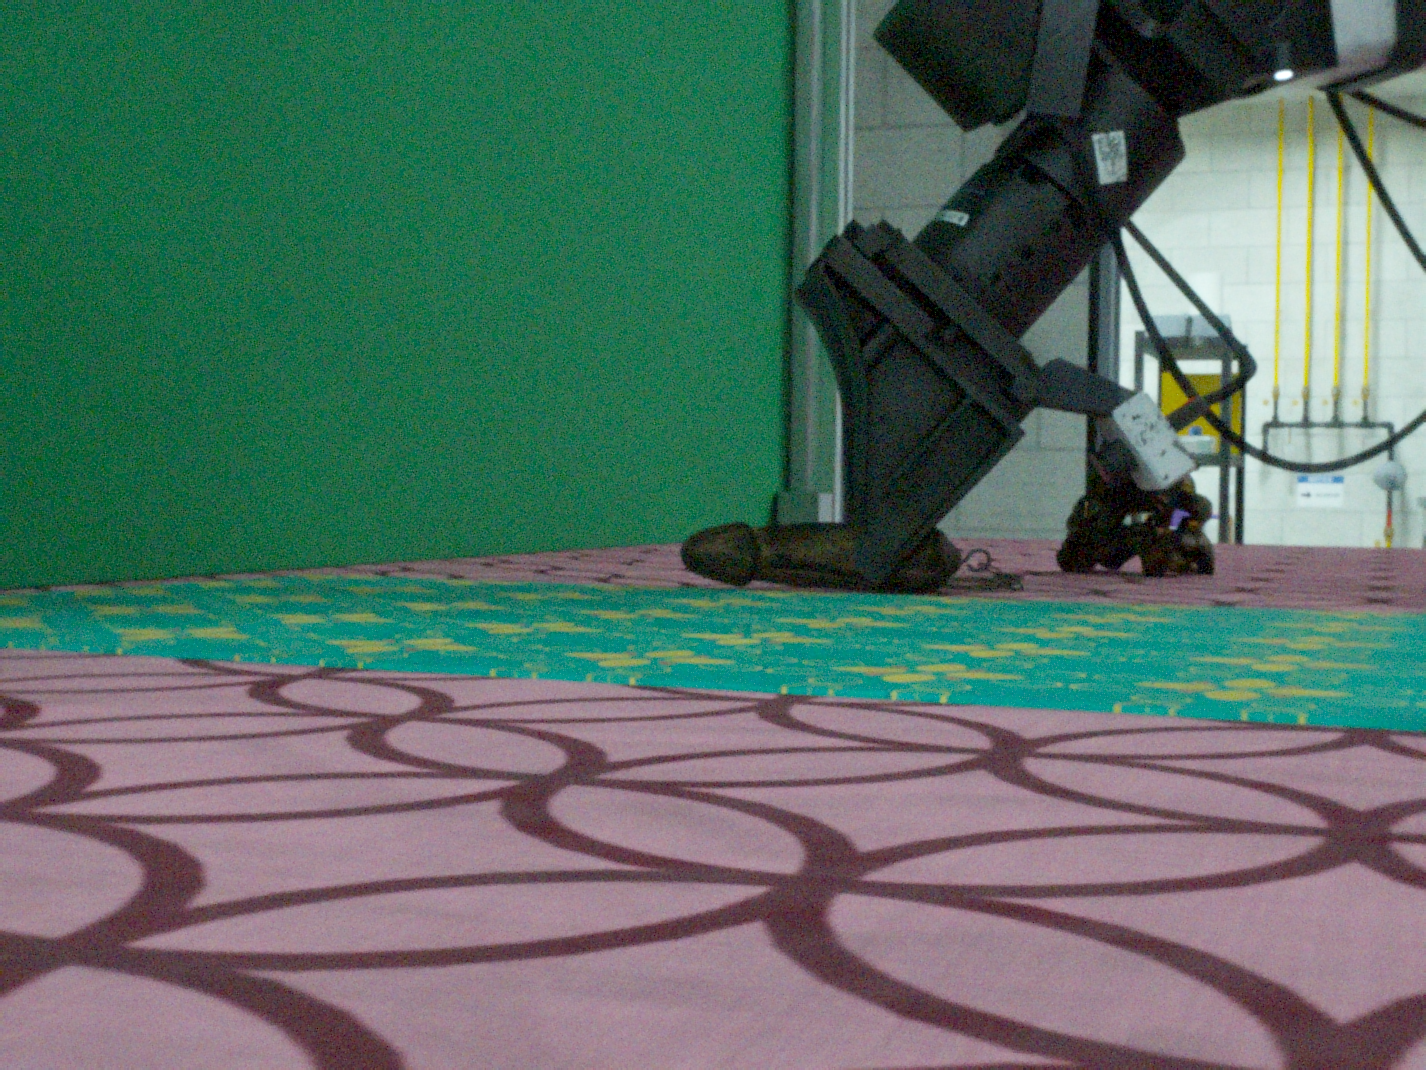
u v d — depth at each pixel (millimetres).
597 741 305
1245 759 294
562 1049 139
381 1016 147
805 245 1564
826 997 154
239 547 822
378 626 519
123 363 744
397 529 953
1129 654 461
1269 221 10265
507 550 1072
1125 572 951
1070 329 4714
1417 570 1022
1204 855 216
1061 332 4721
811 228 1567
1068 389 733
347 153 900
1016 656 451
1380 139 10071
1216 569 1001
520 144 1078
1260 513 10308
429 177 977
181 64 776
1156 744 310
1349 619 598
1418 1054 141
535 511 1107
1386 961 169
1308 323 10075
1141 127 718
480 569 894
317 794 250
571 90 1143
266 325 838
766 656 443
